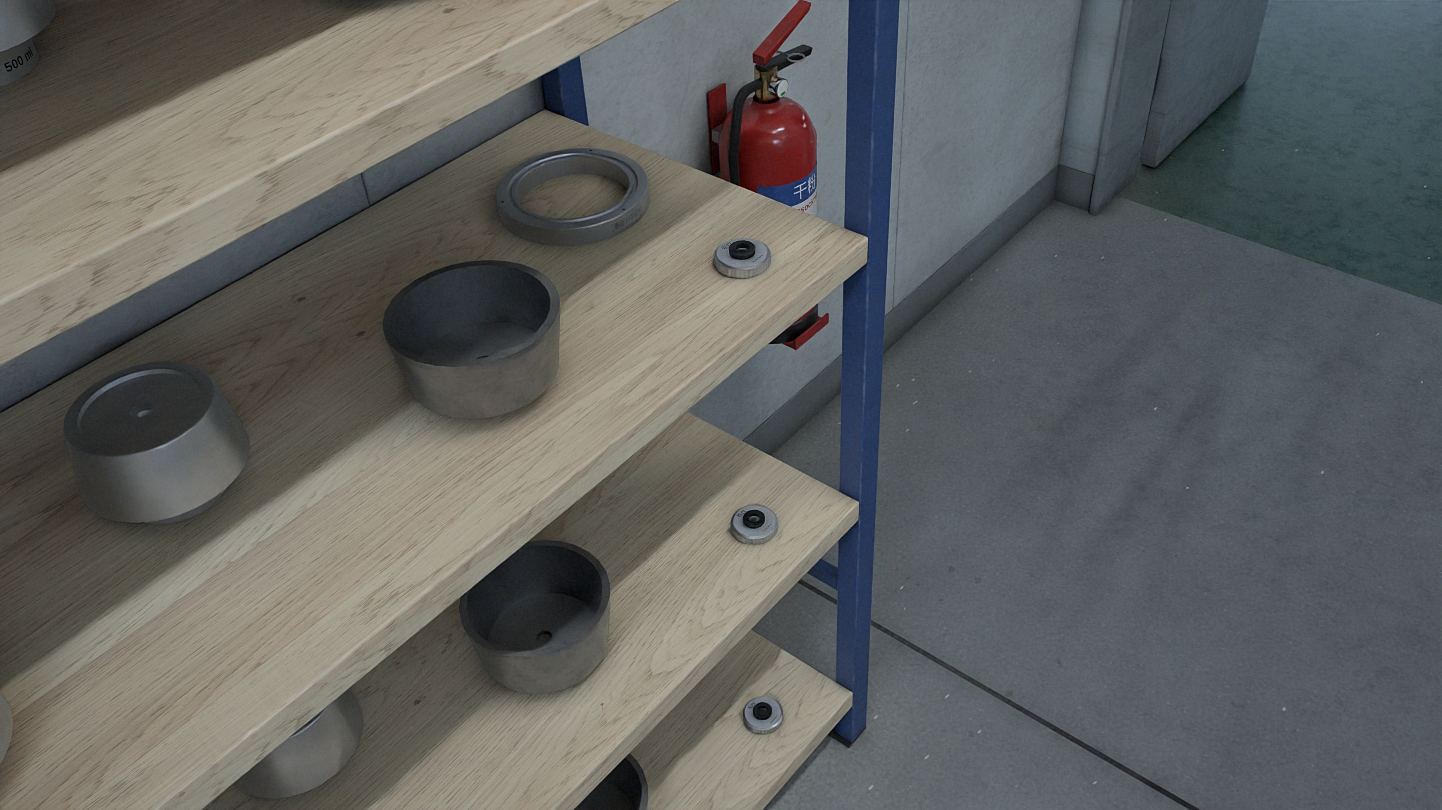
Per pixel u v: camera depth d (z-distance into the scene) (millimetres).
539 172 1480
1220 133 3365
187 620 1013
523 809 1333
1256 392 2594
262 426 1185
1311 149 3285
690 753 1849
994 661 2120
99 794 897
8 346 672
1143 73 2968
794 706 1903
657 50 1769
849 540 1712
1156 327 2765
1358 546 2276
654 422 1190
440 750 1392
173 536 1083
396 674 1471
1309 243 2975
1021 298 2864
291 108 805
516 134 1578
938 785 1951
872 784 1956
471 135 1560
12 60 843
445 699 1442
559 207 1448
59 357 1253
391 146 818
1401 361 2647
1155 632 2151
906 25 2271
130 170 755
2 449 1176
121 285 709
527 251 1384
